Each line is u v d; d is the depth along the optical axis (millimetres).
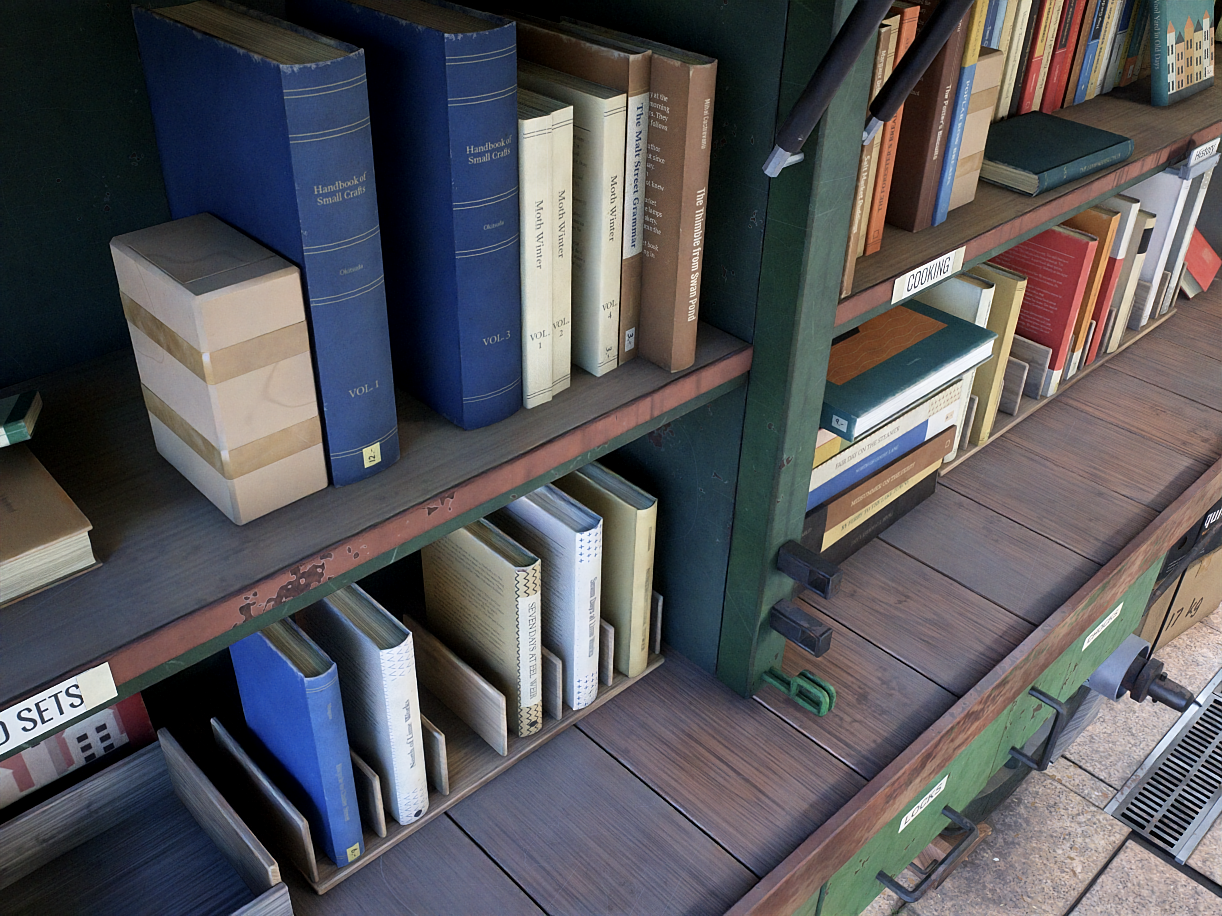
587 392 781
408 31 618
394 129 664
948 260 1002
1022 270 1426
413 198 677
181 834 878
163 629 575
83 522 597
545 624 975
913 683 1045
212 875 848
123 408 748
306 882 853
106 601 591
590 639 956
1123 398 1488
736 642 997
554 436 734
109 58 724
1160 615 2538
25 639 565
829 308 828
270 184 593
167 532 640
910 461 1189
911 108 985
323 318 618
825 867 909
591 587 923
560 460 741
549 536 916
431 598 991
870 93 821
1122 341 1605
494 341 710
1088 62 1364
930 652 1079
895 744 983
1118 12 1366
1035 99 1312
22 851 828
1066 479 1327
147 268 597
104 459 699
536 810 915
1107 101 1405
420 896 846
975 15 941
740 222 811
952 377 1069
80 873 845
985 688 1026
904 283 962
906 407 1023
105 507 658
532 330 731
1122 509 1280
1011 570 1185
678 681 1040
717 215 825
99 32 713
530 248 698
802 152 746
